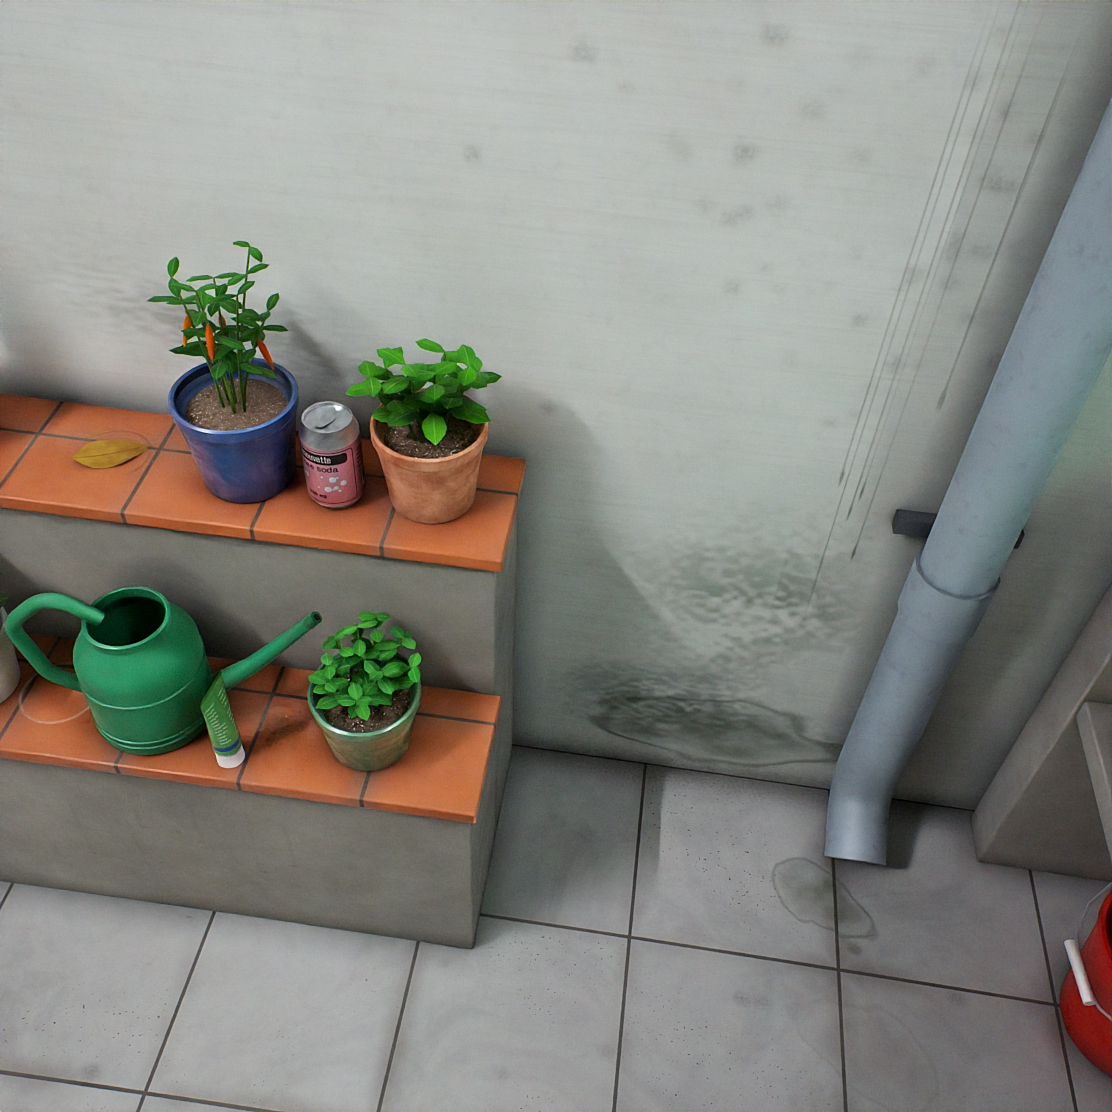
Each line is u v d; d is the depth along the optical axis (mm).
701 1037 1510
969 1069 1498
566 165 1093
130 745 1319
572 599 1550
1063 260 1006
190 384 1254
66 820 1462
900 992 1566
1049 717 1503
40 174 1183
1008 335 1162
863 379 1224
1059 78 977
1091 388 1097
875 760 1546
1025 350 1075
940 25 959
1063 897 1679
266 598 1348
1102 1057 1483
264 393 1258
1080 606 1426
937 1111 1460
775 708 1662
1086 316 1019
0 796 1438
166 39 1061
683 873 1677
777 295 1164
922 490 1325
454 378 1192
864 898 1662
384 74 1054
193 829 1434
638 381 1267
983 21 953
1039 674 1528
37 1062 1455
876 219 1090
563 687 1697
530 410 1319
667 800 1764
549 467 1379
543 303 1210
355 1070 1461
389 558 1266
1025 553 1374
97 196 1193
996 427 1139
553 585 1534
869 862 1638
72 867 1560
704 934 1611
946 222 1083
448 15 1008
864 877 1686
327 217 1171
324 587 1318
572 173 1098
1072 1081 1495
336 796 1313
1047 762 1513
